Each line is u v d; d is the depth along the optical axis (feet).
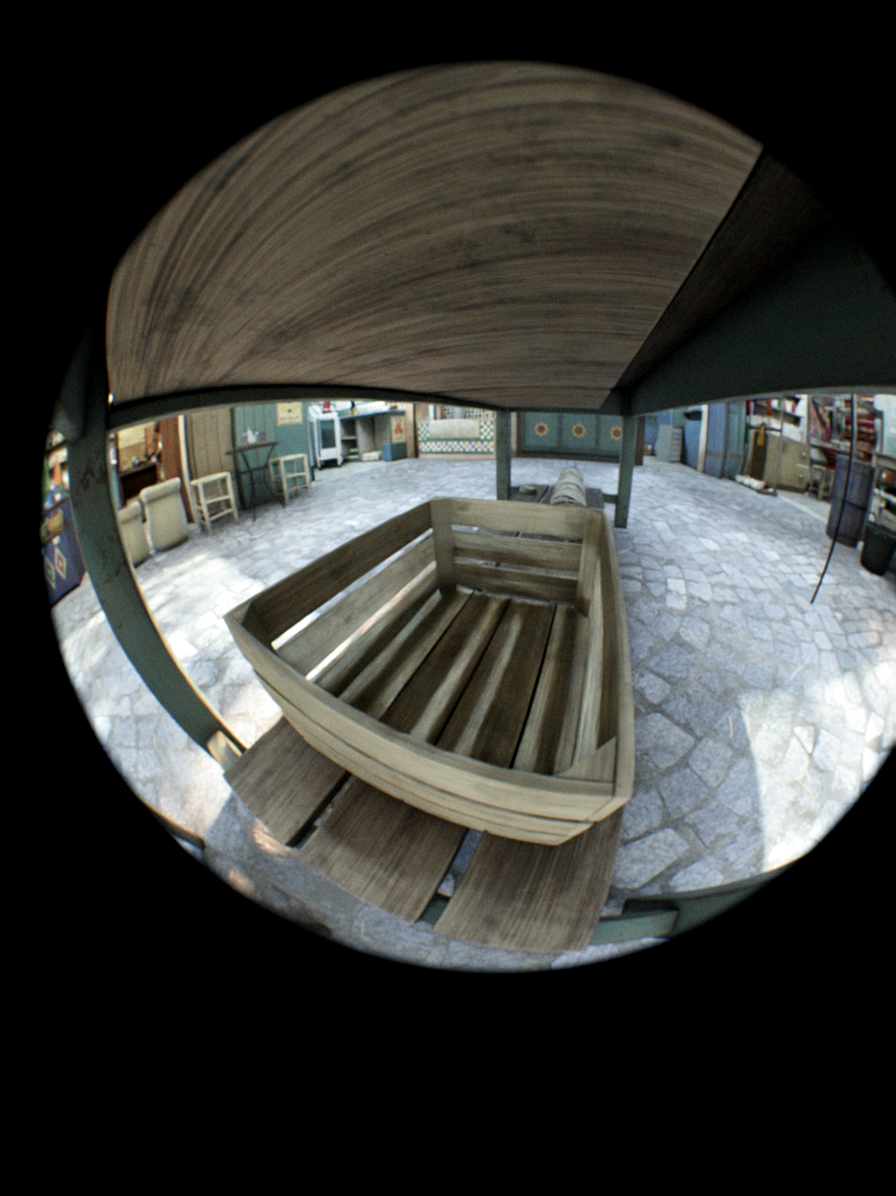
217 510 4.779
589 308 0.551
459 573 1.764
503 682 1.090
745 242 0.319
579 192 0.166
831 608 1.681
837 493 3.311
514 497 4.163
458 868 0.538
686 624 2.221
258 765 0.485
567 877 0.283
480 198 0.192
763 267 0.383
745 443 10.060
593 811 0.238
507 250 0.326
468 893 0.239
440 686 1.059
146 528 4.331
